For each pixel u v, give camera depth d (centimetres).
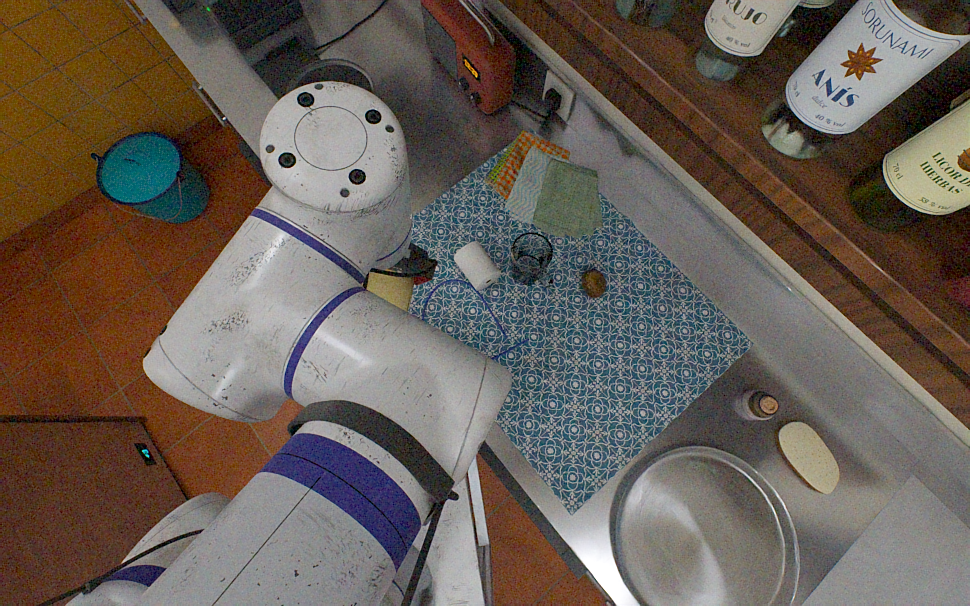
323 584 18.6
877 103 34.2
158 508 139.8
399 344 28.3
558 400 80.8
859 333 72.6
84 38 144.5
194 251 184.9
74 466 124.1
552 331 84.4
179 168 168.0
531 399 80.8
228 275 29.1
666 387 81.6
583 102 88.6
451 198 92.3
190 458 161.8
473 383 27.8
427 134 96.8
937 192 33.8
